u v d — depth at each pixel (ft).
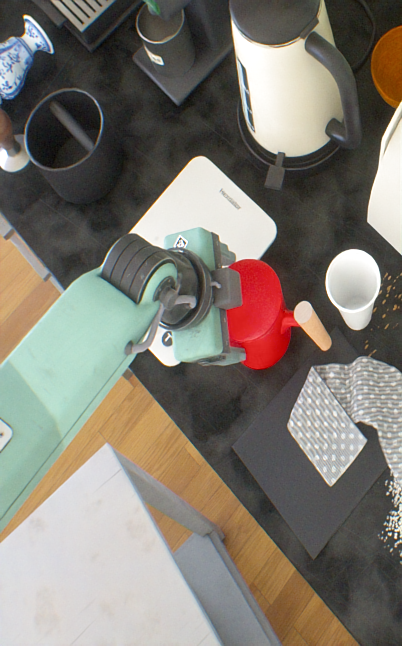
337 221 3.375
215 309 2.494
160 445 5.977
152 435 6.006
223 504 5.810
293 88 3.051
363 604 2.795
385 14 3.800
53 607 3.277
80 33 3.625
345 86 2.909
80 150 3.491
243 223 3.307
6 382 1.860
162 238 3.281
